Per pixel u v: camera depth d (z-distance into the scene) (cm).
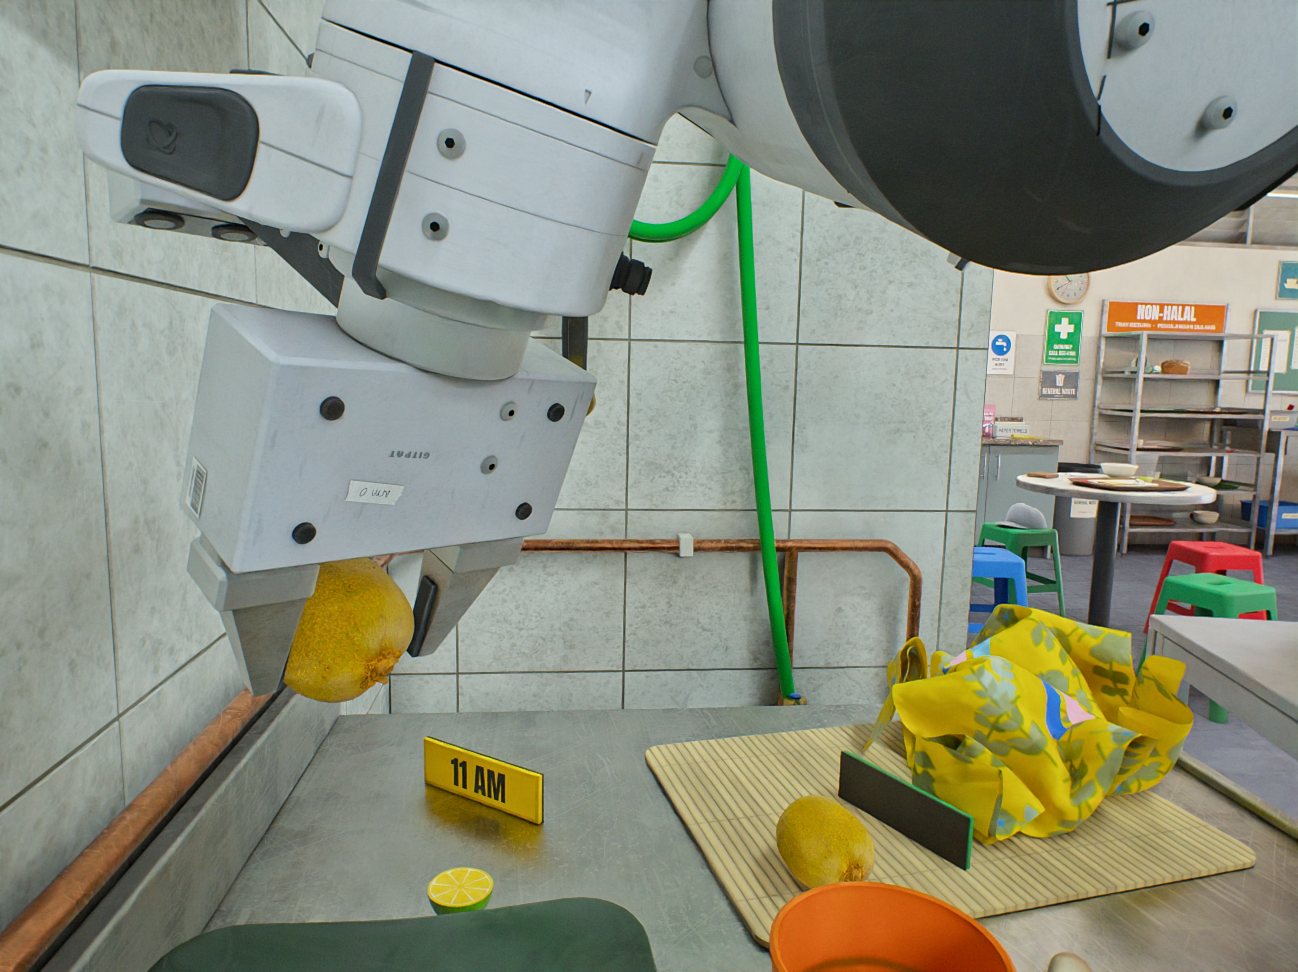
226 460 21.0
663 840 50.9
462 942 35.6
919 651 65.0
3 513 30.0
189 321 45.2
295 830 51.1
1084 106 12.3
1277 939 42.7
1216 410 578.0
